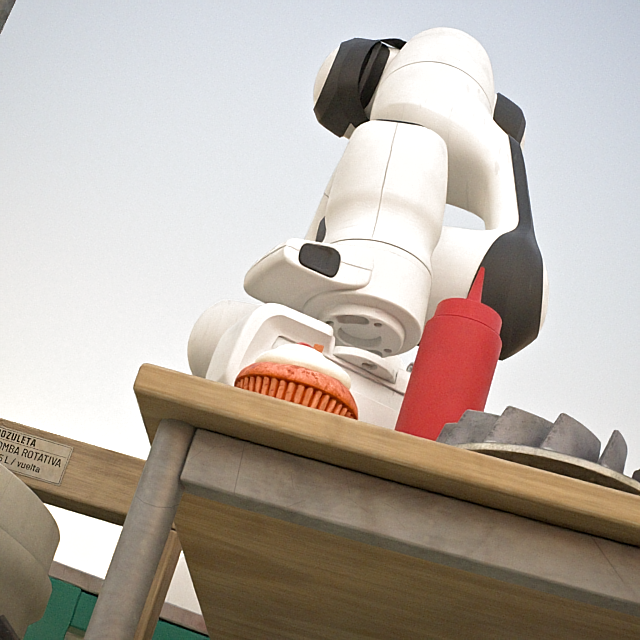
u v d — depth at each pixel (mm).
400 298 1186
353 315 1200
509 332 1285
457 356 1086
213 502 1023
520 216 1358
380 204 1220
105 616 860
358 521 879
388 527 878
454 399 1075
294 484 889
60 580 1494
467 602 1059
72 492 1343
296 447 888
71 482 1347
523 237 1305
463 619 1098
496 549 871
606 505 851
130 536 878
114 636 856
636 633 1015
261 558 1106
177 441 900
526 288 1281
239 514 1030
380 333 1200
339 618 1191
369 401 1172
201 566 1173
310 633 1258
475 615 1081
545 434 928
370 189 1225
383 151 1243
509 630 1090
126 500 1340
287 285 1189
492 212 1378
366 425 872
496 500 871
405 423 1077
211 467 893
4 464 1354
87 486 1345
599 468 896
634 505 851
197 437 901
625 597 859
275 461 894
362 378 1180
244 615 1268
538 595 1001
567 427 914
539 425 928
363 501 884
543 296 1295
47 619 1478
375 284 1182
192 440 904
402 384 1192
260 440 895
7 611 1110
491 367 1098
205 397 880
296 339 1159
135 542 877
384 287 1183
